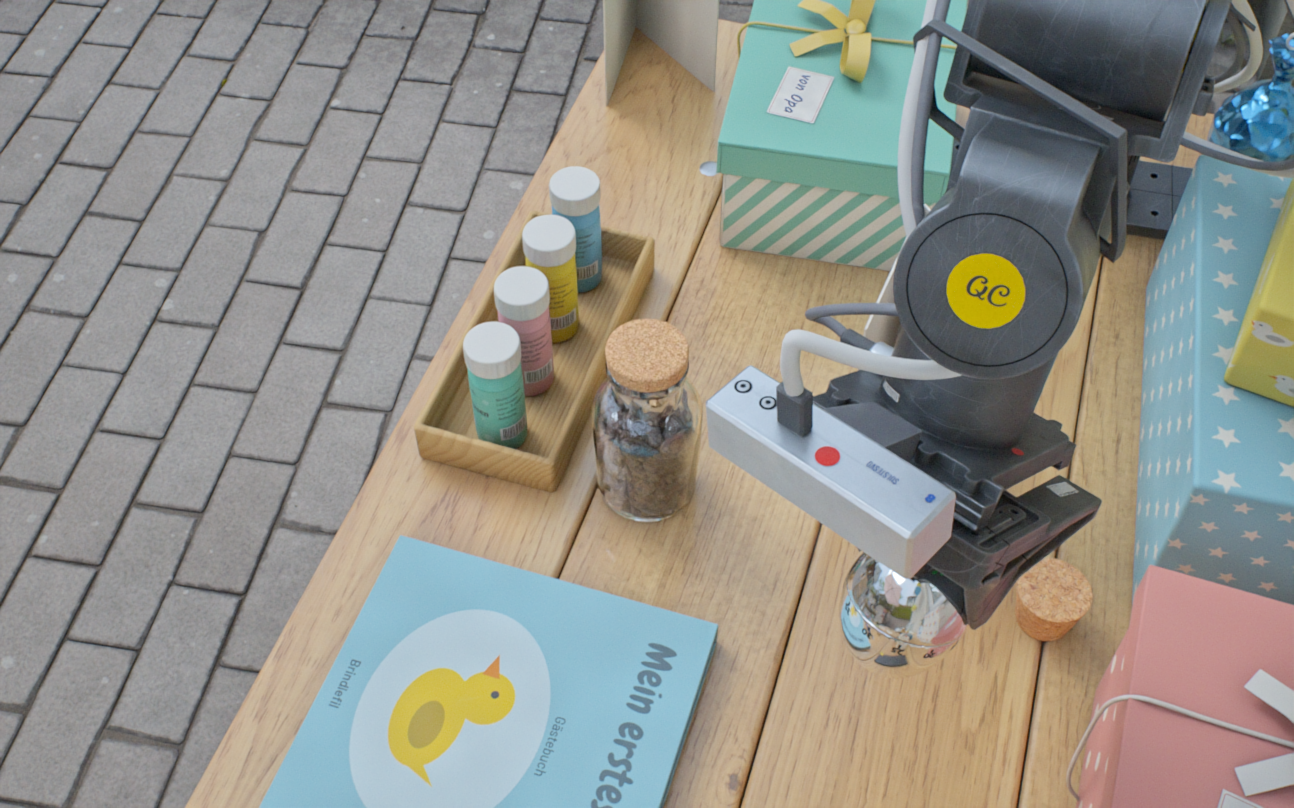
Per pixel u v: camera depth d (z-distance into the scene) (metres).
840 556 0.813
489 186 2.141
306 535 1.730
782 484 0.481
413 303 1.986
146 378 1.893
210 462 1.802
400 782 0.705
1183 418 0.754
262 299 1.988
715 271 0.962
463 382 0.891
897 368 0.448
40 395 1.875
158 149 2.196
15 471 1.793
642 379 0.739
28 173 2.159
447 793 0.702
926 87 0.467
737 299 0.945
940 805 0.716
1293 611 0.649
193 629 1.645
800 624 0.784
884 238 0.939
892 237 0.937
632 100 1.081
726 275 0.960
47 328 1.952
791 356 0.448
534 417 0.873
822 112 0.917
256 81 2.305
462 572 0.785
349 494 1.770
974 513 0.490
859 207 0.922
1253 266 0.798
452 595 0.775
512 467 0.834
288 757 0.714
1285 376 0.718
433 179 2.152
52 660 1.622
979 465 0.503
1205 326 0.768
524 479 0.840
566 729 0.724
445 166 2.171
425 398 0.890
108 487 1.777
